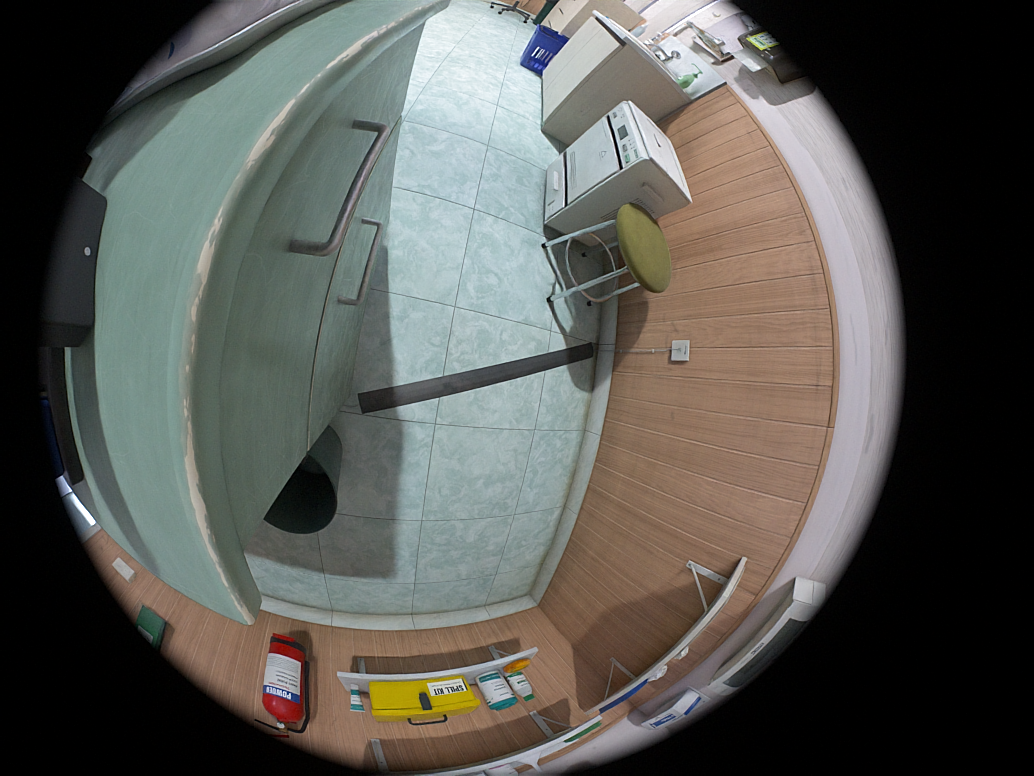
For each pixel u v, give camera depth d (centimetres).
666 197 53.4
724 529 32.4
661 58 39.8
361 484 71.4
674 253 68.9
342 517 68.2
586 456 97.4
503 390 88.6
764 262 34.4
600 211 73.8
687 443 56.0
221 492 5.6
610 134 54.0
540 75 103.3
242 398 10.2
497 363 87.8
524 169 93.3
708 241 54.2
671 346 69.2
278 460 15.5
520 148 93.1
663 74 35.4
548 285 95.5
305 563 60.7
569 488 100.8
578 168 71.1
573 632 58.2
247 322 10.0
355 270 38.8
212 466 5.3
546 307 95.0
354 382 71.8
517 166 92.1
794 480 17.5
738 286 44.6
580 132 91.8
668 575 41.0
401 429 76.5
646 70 38.4
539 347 93.7
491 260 87.2
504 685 29.6
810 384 19.7
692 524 43.4
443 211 81.1
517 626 71.5
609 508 76.9
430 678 29.8
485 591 86.9
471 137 84.8
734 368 45.3
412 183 77.0
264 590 49.9
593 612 57.3
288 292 14.9
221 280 5.6
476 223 85.3
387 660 41.9
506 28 97.6
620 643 36.7
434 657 48.8
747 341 41.6
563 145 103.1
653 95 49.8
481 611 82.5
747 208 36.4
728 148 35.0
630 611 44.1
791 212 20.3
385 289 75.0
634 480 71.3
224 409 8.3
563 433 98.3
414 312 78.2
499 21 95.7
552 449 96.5
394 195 75.0
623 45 31.9
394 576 73.0
